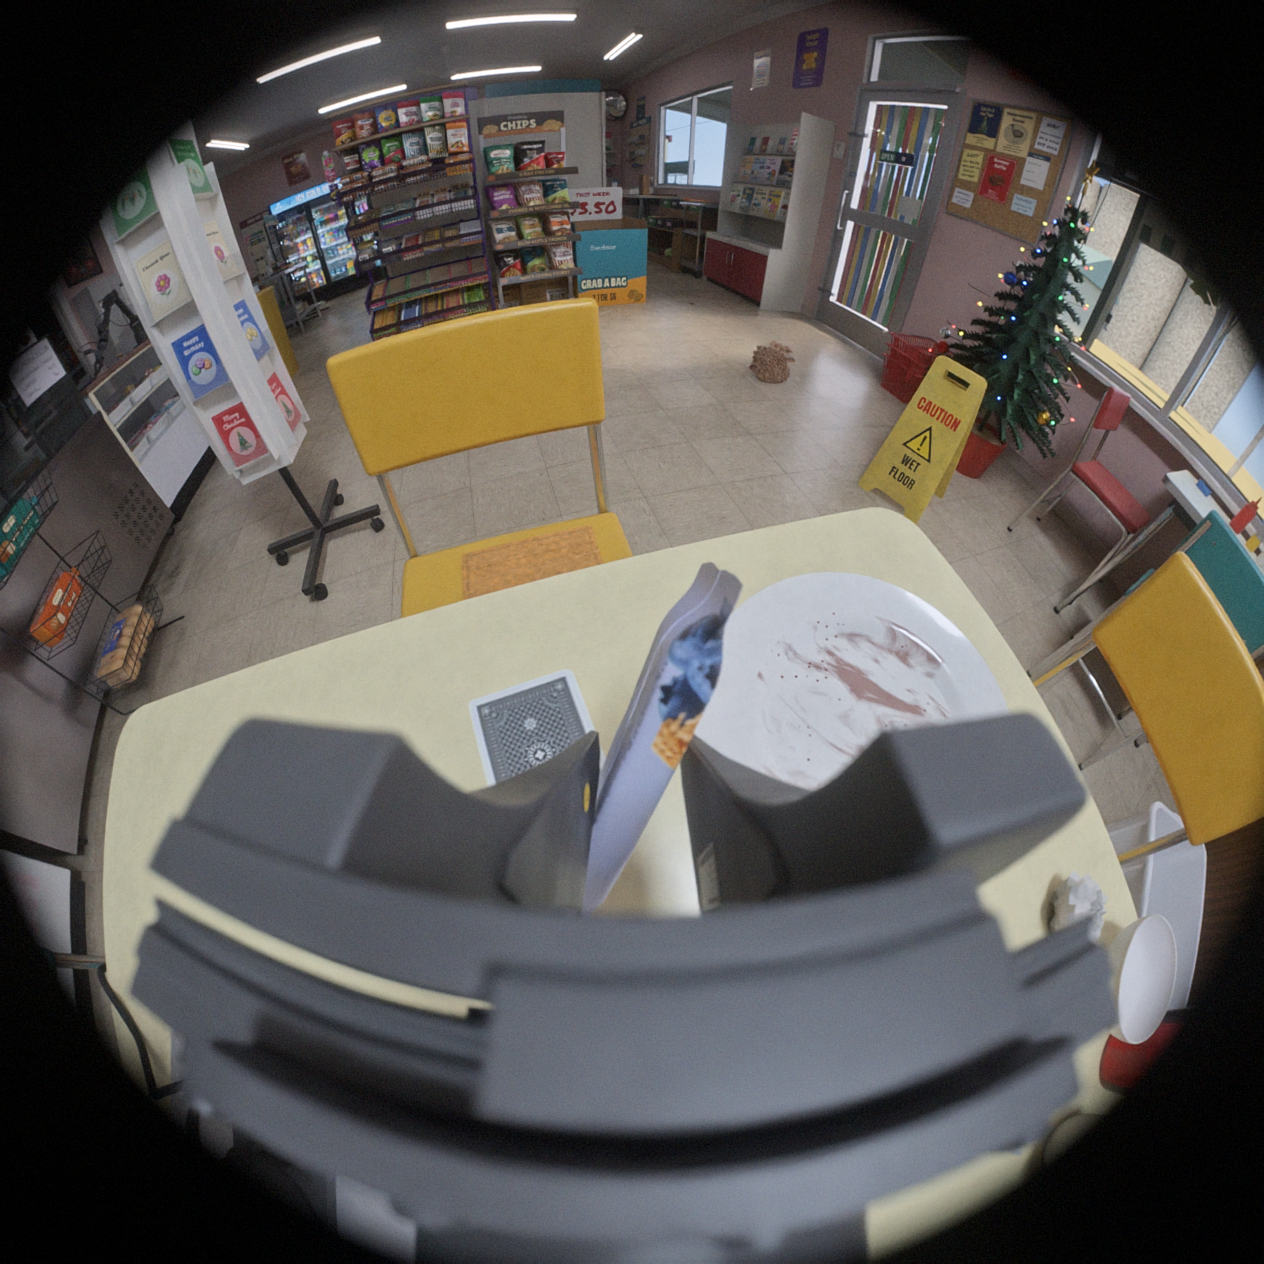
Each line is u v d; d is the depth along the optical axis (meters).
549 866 0.068
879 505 1.492
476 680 0.255
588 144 2.087
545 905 0.064
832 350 2.495
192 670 1.031
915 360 1.844
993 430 1.593
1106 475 1.056
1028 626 1.186
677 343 2.344
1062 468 1.506
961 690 0.237
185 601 1.203
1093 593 1.301
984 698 0.231
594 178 2.370
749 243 2.705
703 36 1.671
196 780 0.198
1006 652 0.269
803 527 0.334
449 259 2.619
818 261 2.568
